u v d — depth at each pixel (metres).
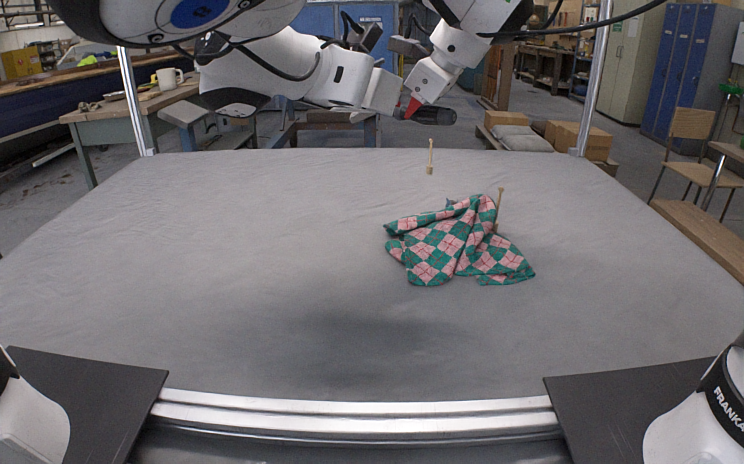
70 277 0.651
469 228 0.702
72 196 2.710
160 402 0.393
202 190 1.013
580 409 0.368
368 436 0.370
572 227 0.819
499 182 1.048
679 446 0.262
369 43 0.486
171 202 0.948
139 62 3.880
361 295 0.625
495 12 0.394
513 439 0.377
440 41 0.520
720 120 3.397
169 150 3.672
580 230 0.807
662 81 3.883
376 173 1.103
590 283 0.637
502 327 0.552
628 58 4.452
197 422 0.372
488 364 0.490
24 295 0.593
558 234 0.792
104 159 3.530
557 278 0.654
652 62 4.277
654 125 4.126
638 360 0.472
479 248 0.699
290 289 0.639
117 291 0.620
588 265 0.687
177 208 0.916
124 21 0.106
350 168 1.140
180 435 0.389
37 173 3.284
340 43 0.448
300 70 0.418
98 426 0.342
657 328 0.524
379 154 1.254
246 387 0.459
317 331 0.552
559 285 0.636
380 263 0.706
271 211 0.895
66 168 3.358
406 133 3.999
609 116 5.168
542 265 0.691
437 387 0.461
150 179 1.101
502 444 0.384
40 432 0.285
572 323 0.550
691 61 3.335
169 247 0.754
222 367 0.486
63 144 3.623
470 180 1.058
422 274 0.657
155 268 0.686
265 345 0.525
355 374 0.482
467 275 0.665
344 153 1.265
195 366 0.484
